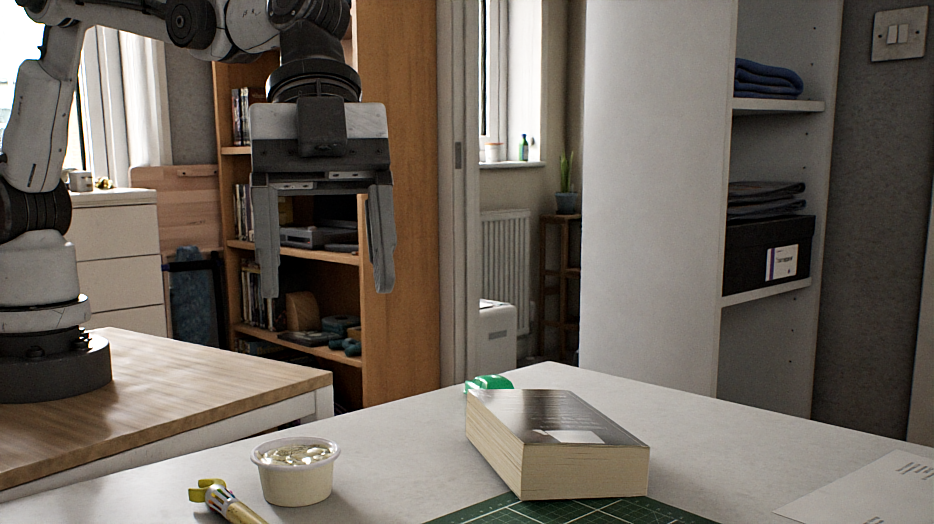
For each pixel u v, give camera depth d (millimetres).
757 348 1743
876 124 1545
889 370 1587
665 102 1422
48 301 942
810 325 1652
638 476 676
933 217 1480
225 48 681
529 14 3924
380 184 587
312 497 681
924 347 1521
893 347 1576
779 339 1704
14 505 695
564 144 4155
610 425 722
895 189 1535
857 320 1619
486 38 4027
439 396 977
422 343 2497
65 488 728
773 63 1636
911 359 1555
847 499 671
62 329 965
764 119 1665
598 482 670
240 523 626
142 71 2847
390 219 581
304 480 673
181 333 2913
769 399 1739
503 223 3834
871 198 1569
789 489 694
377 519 654
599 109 1526
